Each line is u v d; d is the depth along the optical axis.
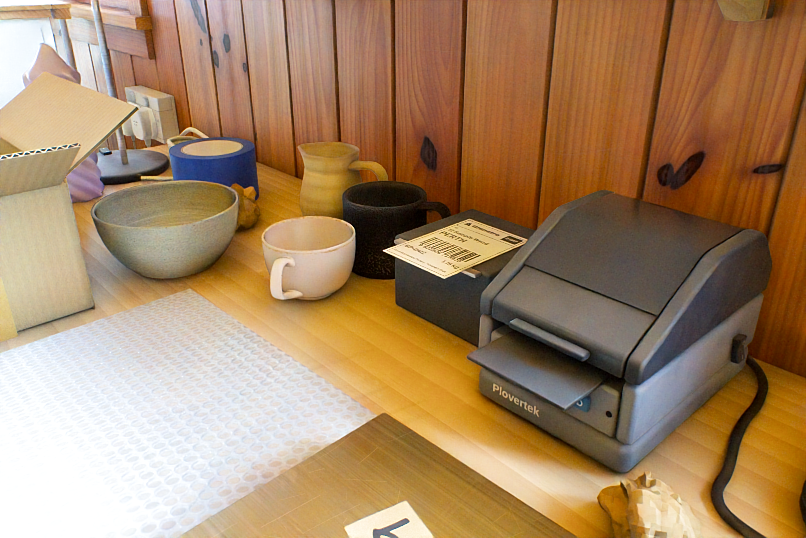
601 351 0.424
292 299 0.676
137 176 1.004
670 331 0.417
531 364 0.449
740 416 0.509
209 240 0.694
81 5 1.458
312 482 0.389
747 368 0.567
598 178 0.650
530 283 0.482
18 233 0.585
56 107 0.707
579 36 0.622
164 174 1.045
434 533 0.356
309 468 0.400
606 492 0.392
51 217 0.599
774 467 0.460
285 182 1.012
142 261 0.683
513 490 0.439
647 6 0.568
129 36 1.315
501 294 0.482
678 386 0.458
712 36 0.537
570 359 0.454
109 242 0.682
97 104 0.666
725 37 0.531
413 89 0.801
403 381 0.549
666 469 0.457
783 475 0.453
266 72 1.022
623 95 0.607
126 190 0.763
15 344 0.599
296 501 0.376
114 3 1.398
